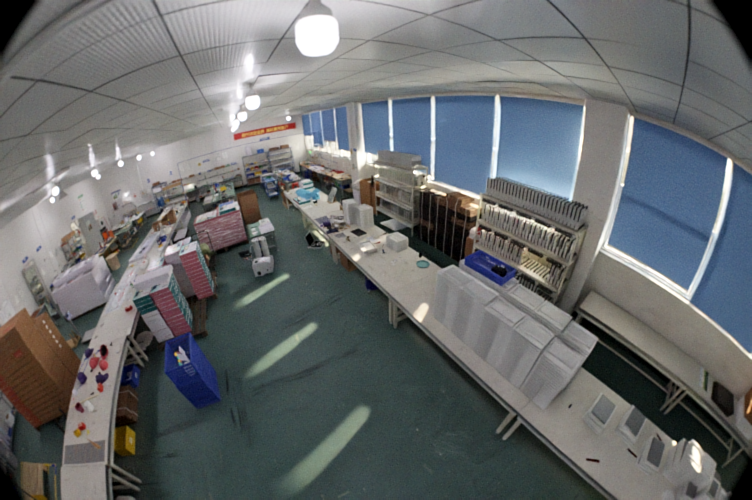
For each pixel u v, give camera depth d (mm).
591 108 2396
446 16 900
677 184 1716
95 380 2104
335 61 1905
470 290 2718
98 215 8654
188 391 2623
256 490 1980
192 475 1954
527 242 3739
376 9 849
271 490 2009
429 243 6544
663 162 1825
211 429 2575
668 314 2187
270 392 3177
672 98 778
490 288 2667
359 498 1998
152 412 2581
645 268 2568
